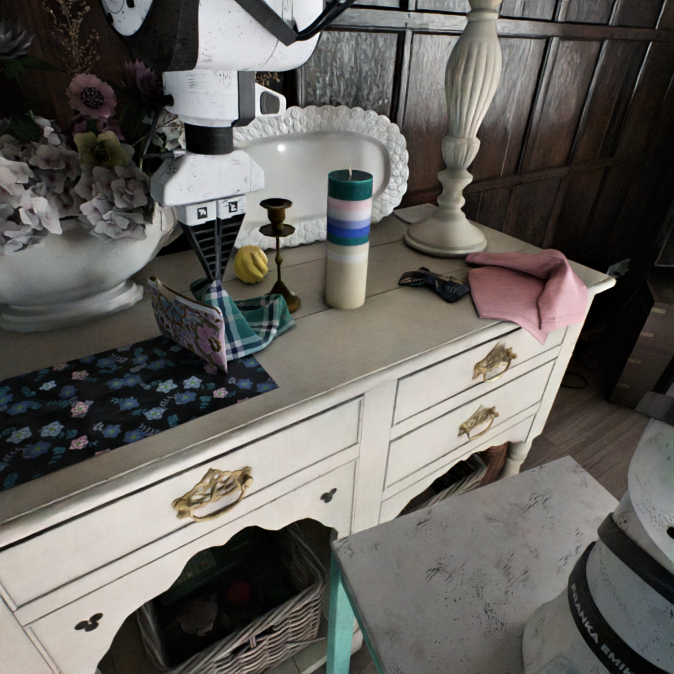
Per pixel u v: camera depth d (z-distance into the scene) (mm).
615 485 1529
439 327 685
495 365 794
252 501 595
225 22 333
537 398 972
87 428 487
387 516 842
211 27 328
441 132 1209
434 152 1229
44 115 727
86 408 512
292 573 1101
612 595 336
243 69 394
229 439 490
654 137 1811
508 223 1543
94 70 735
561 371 972
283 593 1038
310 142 892
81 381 552
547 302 735
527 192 1539
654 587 296
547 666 392
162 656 838
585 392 1932
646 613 311
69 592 493
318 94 970
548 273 792
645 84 1620
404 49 1019
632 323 1807
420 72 1082
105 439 477
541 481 626
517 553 537
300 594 886
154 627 870
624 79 1540
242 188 551
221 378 567
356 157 959
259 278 775
